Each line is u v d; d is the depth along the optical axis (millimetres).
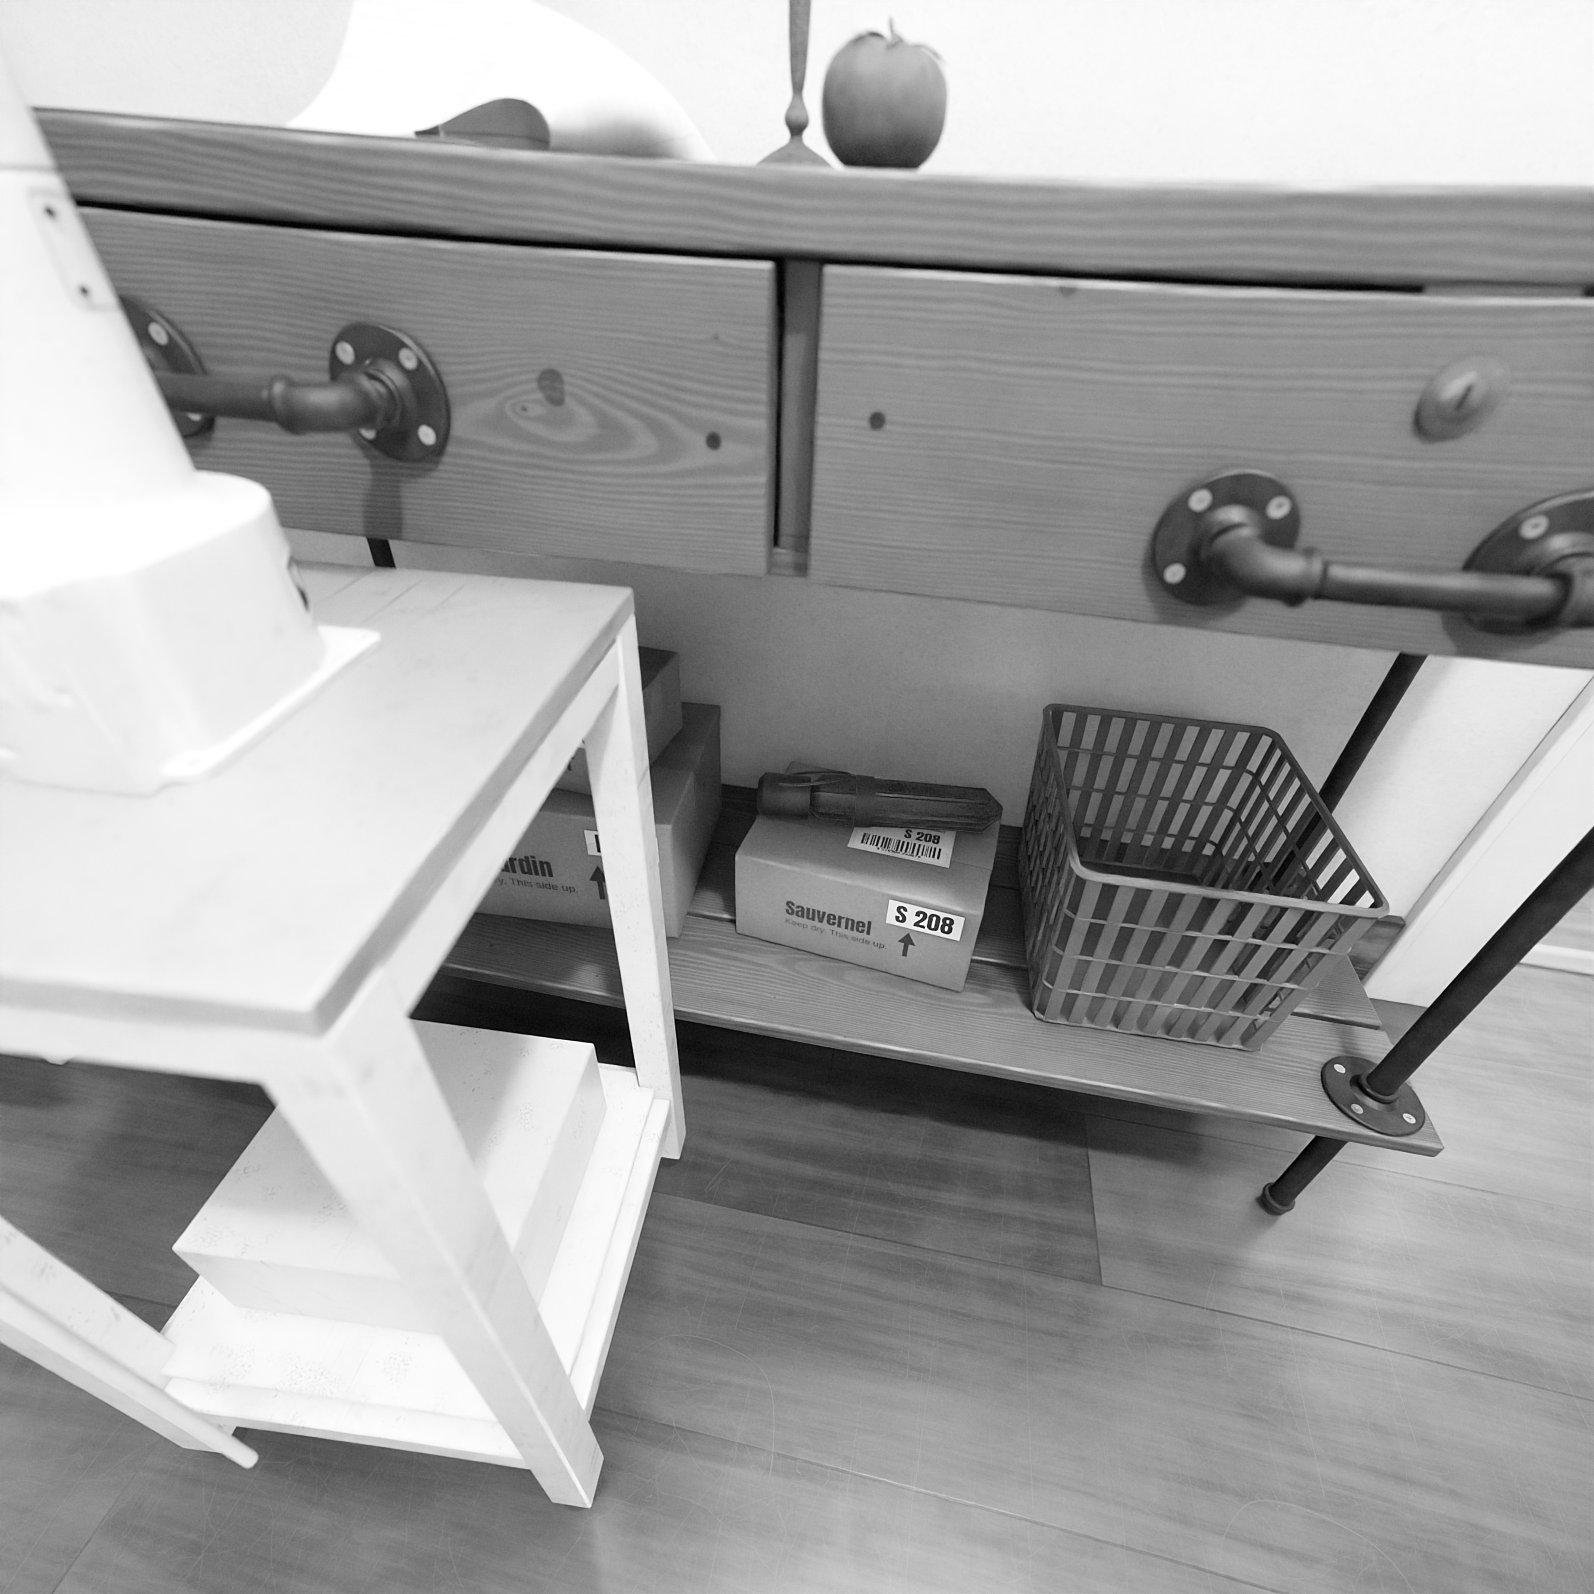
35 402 251
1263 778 898
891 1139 861
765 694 955
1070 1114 895
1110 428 353
